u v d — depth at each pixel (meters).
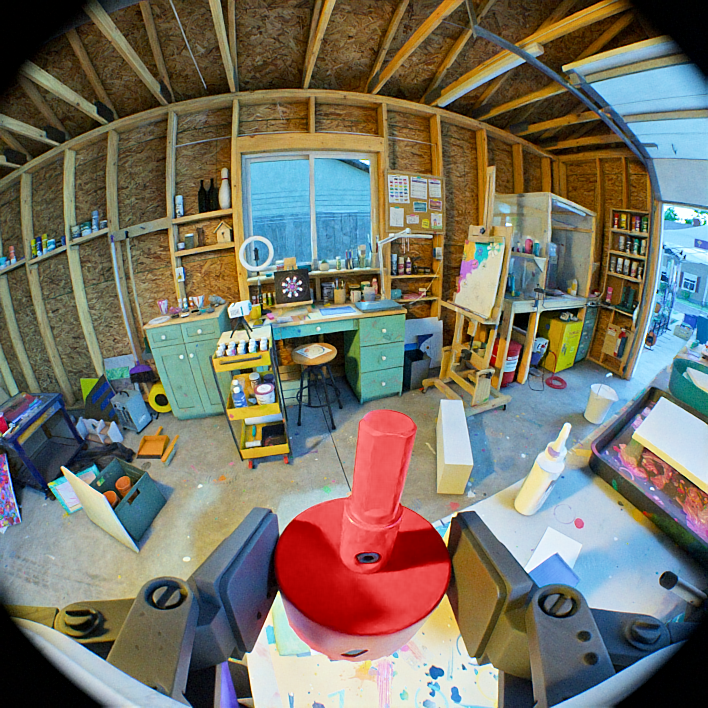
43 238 1.220
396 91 1.842
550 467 0.317
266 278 2.016
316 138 1.769
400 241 2.460
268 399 1.394
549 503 0.360
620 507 0.293
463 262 1.884
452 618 0.217
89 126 1.087
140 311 1.951
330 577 0.056
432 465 1.531
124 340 1.976
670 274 2.706
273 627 0.210
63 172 1.137
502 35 1.020
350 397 2.291
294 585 0.052
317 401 2.241
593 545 0.252
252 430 1.680
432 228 2.338
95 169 1.295
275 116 1.692
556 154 2.483
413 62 1.473
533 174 2.561
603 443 0.434
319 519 0.078
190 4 0.549
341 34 1.150
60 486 0.826
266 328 1.563
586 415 1.713
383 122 1.840
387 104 1.789
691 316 3.383
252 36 1.011
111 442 1.480
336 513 0.082
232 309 1.320
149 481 1.070
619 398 1.870
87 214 1.428
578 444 0.479
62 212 1.292
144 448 1.543
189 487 1.303
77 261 1.511
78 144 1.046
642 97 0.515
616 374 2.297
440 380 2.269
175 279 1.862
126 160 1.398
